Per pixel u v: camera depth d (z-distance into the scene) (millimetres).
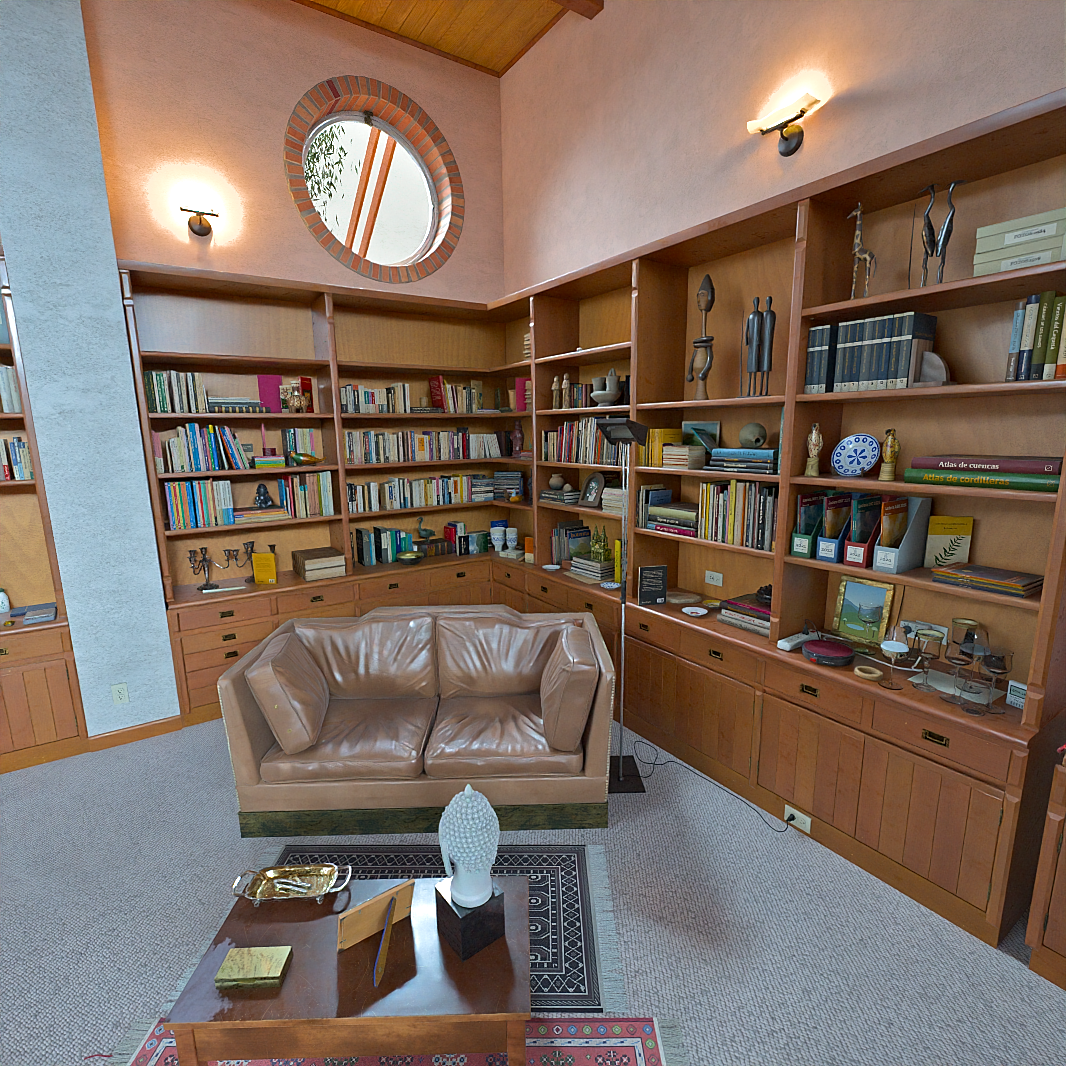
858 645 2533
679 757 3036
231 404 3402
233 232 3590
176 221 3422
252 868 2322
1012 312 2032
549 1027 1683
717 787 2798
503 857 2354
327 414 3693
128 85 3210
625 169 3461
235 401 3412
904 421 2358
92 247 2884
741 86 2784
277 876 1813
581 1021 1699
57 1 2685
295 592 3688
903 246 2287
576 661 2377
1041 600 1756
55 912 2122
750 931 1999
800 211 2219
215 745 3241
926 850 2064
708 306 2786
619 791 2761
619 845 2420
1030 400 2019
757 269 2818
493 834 1518
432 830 2508
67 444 2944
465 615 2946
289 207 3742
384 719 2768
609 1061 1591
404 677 2878
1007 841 1847
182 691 3403
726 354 3020
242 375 3728
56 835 2531
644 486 3155
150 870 2320
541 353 3826
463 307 4088
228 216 3563
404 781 2465
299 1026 1414
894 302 2040
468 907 1537
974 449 2171
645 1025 1685
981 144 1800
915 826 2086
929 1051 1609
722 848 2394
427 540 4577
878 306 2106
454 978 1489
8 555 3217
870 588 2539
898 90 2246
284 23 3576
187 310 3511
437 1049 1434
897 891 2161
